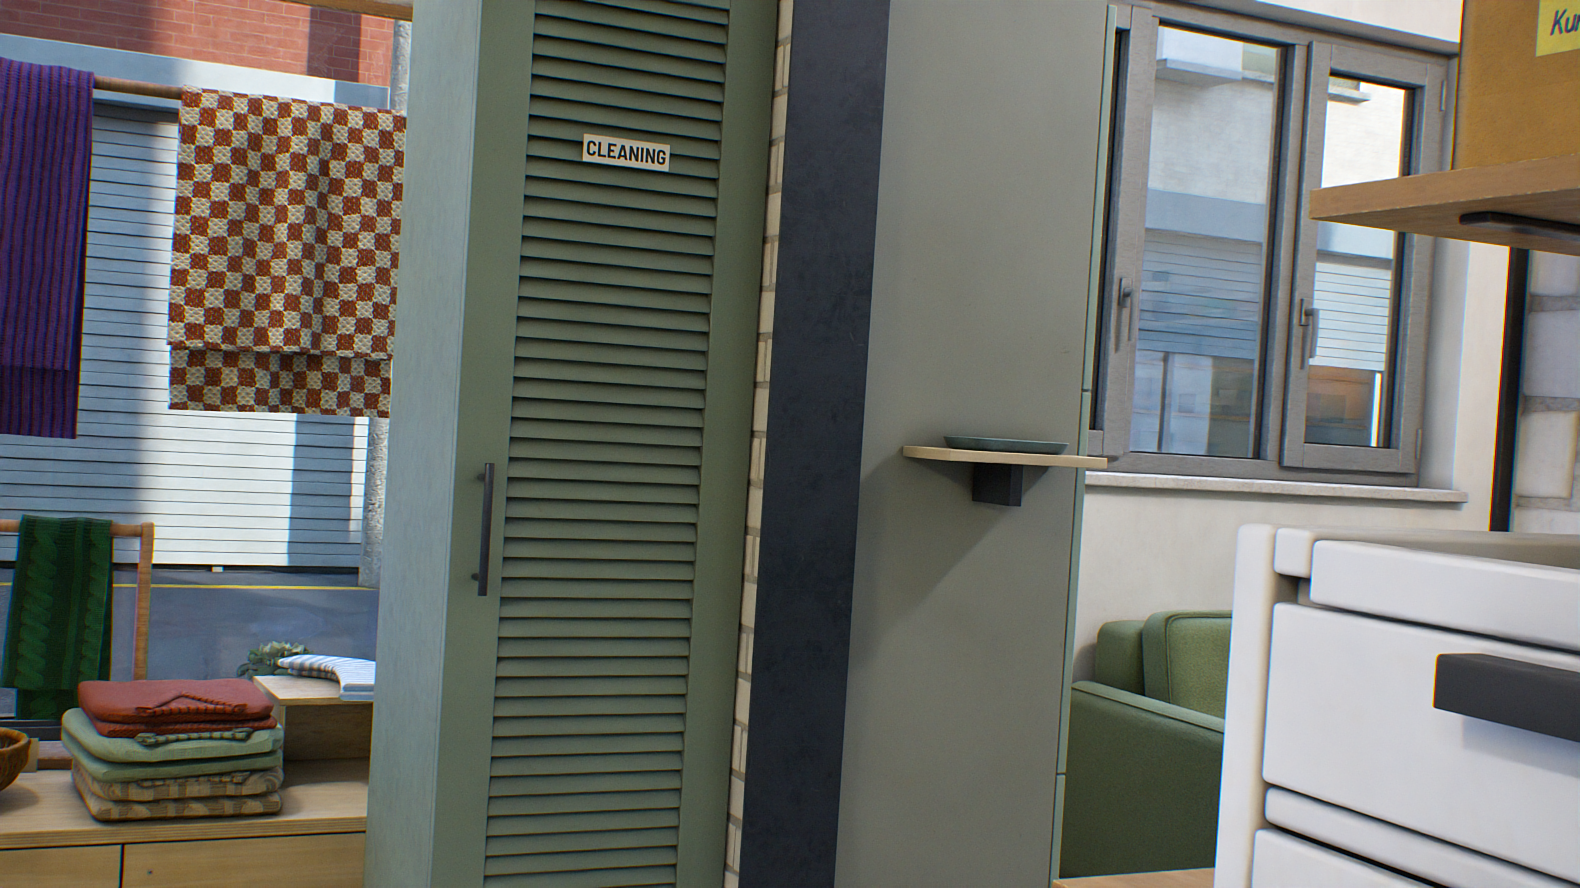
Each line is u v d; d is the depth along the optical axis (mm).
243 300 2789
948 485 2393
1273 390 4264
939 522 2389
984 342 2407
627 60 2185
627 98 2189
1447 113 4464
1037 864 2489
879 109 2259
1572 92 905
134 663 2853
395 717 2348
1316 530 834
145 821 2483
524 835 2182
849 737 2343
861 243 2257
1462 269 4393
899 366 2349
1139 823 3547
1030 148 2424
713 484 2260
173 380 2777
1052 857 2502
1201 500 4038
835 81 2229
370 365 2928
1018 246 2424
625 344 2200
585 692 2200
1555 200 857
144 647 2854
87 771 2513
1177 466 4146
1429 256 4440
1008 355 2425
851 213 2249
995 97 2395
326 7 3078
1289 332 4268
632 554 2218
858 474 2272
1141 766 3544
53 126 2659
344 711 2990
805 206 2219
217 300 2756
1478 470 4425
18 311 2643
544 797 2190
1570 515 1093
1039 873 2491
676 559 2245
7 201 2627
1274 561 847
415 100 2418
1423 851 756
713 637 2271
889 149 2326
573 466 2184
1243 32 4170
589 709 2203
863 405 2270
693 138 2239
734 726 2298
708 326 2249
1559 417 1103
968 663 2421
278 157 2809
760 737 2228
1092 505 3903
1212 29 4146
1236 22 4159
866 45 2246
